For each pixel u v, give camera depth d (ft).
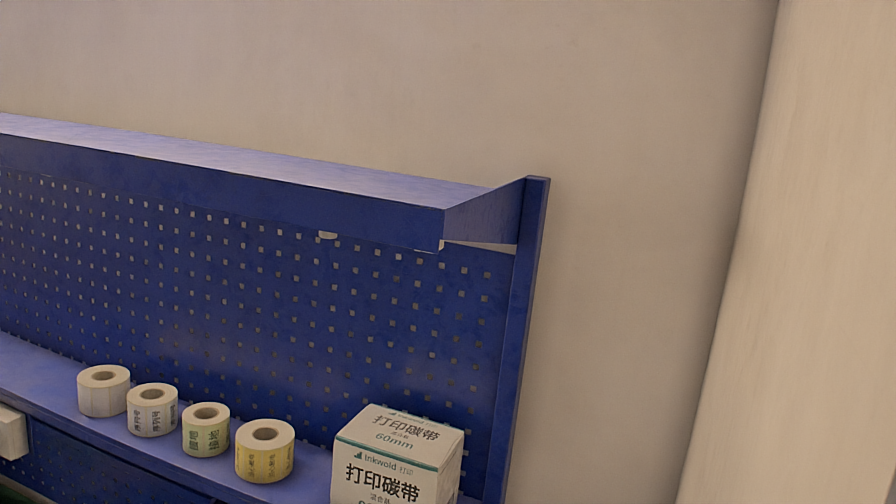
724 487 1.825
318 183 2.145
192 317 3.905
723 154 2.793
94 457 4.493
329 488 3.354
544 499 3.421
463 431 3.189
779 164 1.957
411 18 3.202
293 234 3.521
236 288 3.737
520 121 3.095
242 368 3.832
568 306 3.176
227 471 3.395
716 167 2.813
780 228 1.755
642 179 2.938
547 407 3.317
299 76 3.497
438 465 2.876
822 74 1.504
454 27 3.130
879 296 0.865
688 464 2.896
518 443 3.416
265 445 3.327
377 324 3.429
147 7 3.796
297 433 3.768
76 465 4.638
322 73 3.442
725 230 2.847
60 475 4.747
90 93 4.092
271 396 3.789
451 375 3.320
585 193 3.044
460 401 3.328
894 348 0.773
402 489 2.933
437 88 3.219
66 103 4.192
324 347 3.584
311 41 3.431
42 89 4.261
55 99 4.227
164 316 3.991
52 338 4.457
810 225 1.391
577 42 2.932
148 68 3.874
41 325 4.479
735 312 2.352
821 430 1.015
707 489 2.149
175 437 3.646
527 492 3.450
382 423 3.178
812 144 1.508
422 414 3.428
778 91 2.226
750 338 1.916
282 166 2.441
